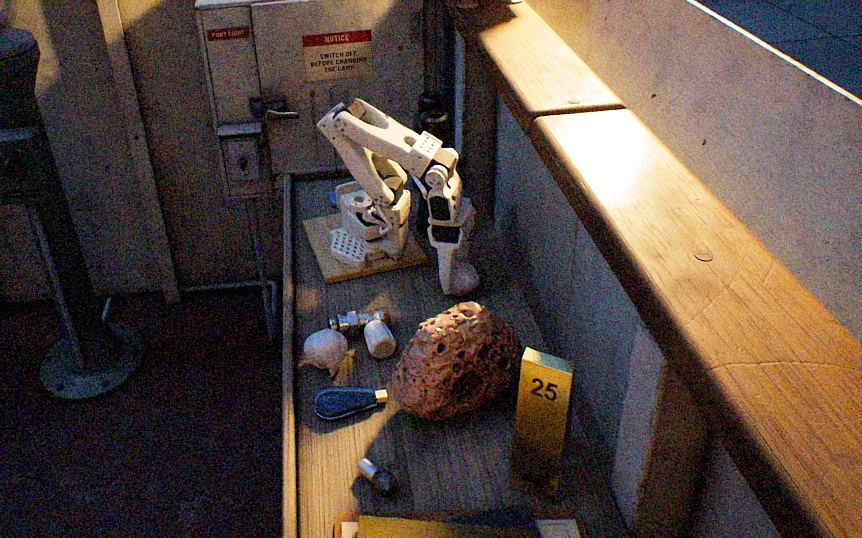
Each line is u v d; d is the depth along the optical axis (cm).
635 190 68.7
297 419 80.5
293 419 78.6
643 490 62.9
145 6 193.0
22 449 185.2
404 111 166.0
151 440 184.2
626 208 66.3
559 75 93.1
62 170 215.4
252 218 183.2
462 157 124.4
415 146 89.9
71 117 207.5
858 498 40.3
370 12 155.0
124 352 208.4
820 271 64.9
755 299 54.6
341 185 105.1
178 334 217.8
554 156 76.9
